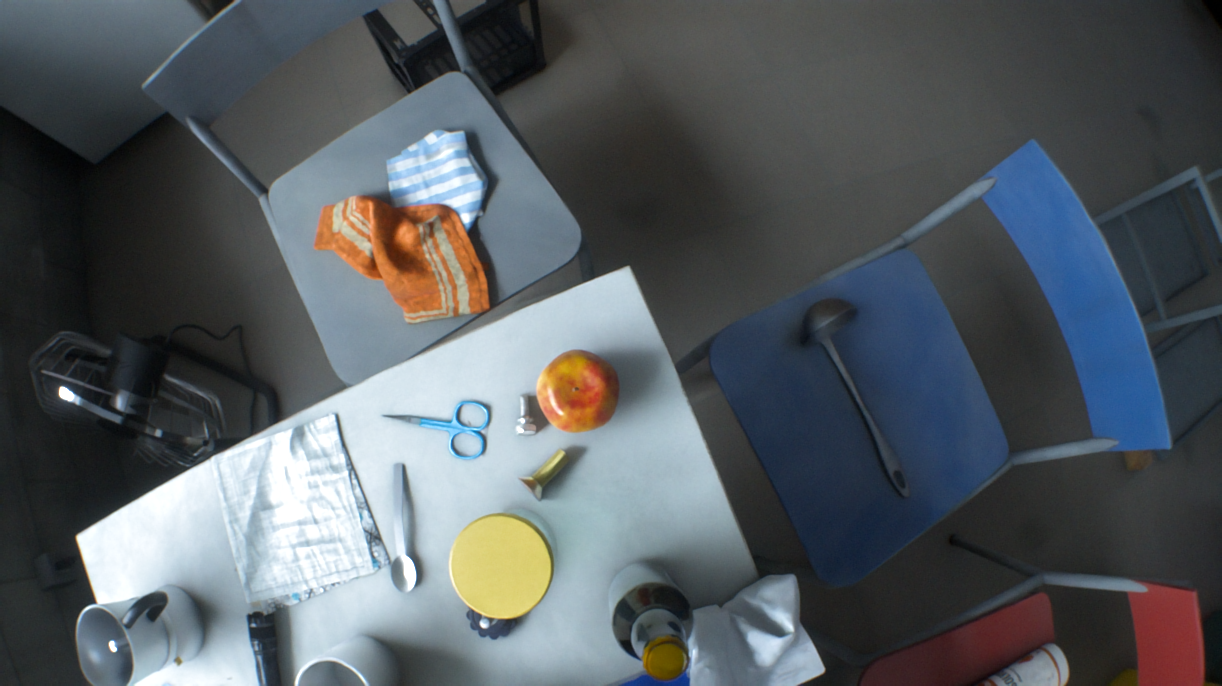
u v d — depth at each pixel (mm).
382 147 957
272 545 644
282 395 1404
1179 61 1462
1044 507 1400
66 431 1197
